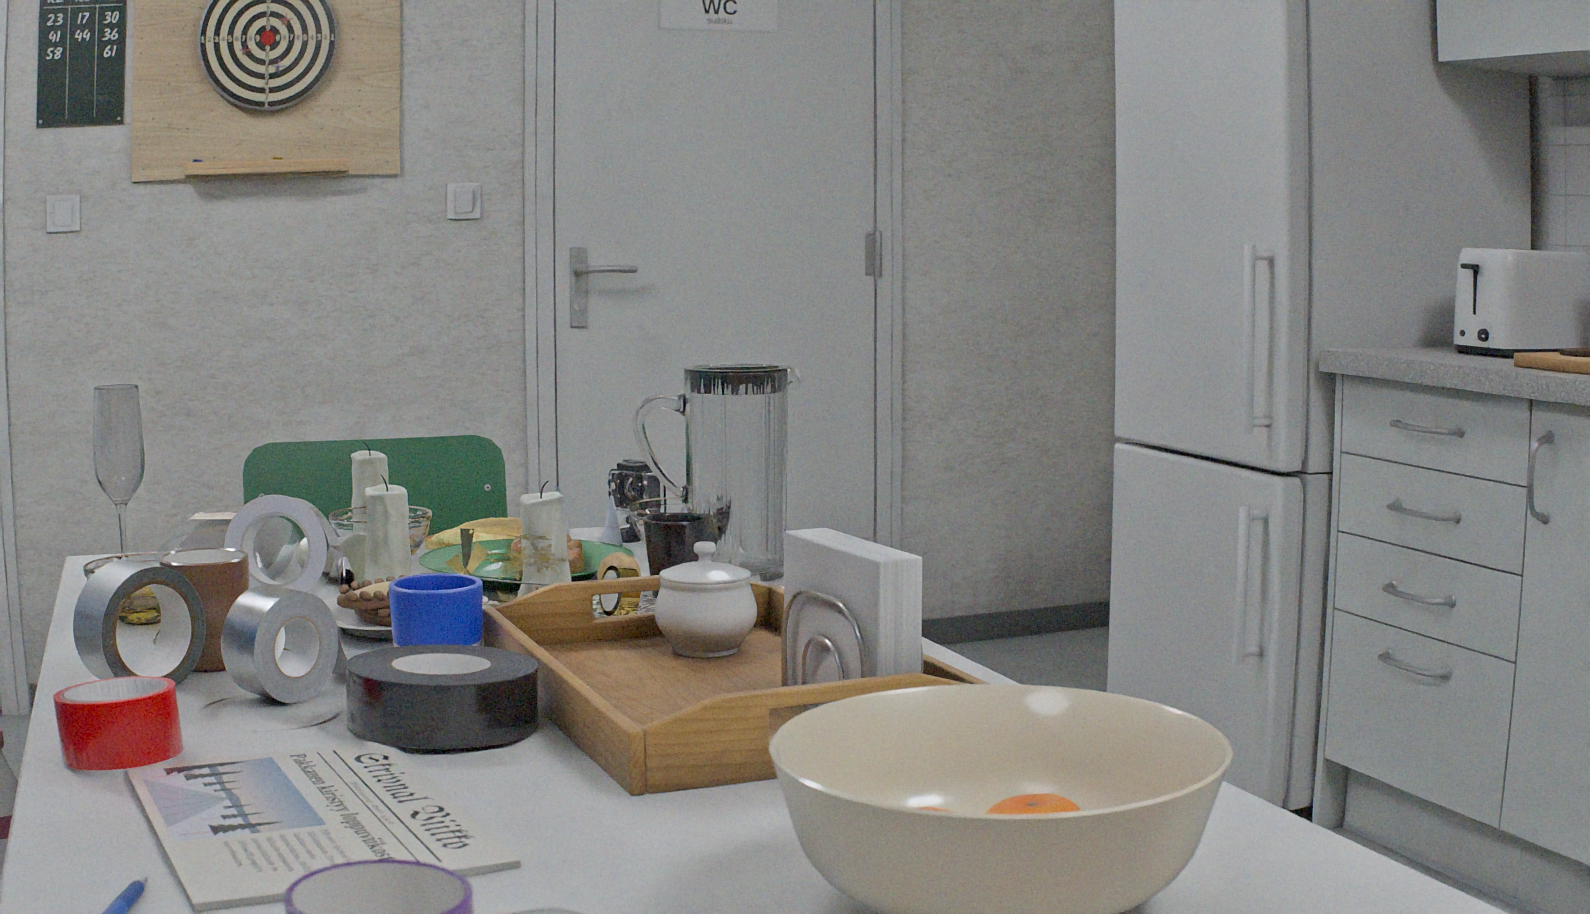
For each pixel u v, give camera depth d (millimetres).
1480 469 2731
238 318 4020
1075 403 4869
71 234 3845
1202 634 3365
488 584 1816
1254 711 3205
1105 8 4773
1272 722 3164
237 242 3998
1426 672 2821
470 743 1233
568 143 4261
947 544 4771
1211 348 3298
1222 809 1101
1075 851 821
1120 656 3659
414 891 743
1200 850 1026
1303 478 3143
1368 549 3021
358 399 4150
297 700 1359
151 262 3926
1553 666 2574
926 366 4689
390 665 1279
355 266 4111
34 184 3797
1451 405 2794
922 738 1044
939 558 4767
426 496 2602
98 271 3880
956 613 4805
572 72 4243
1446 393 2804
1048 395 4835
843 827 856
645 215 4354
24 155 3780
